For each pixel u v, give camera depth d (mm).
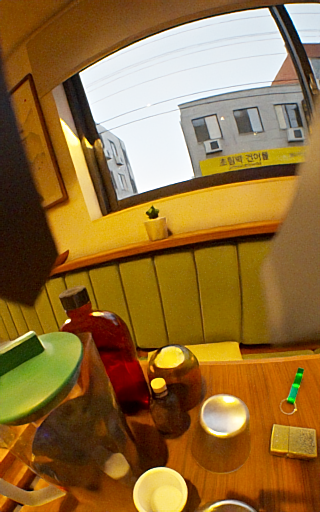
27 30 329
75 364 108
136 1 213
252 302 588
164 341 780
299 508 93
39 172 736
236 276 584
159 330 767
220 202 592
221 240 591
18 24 281
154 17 247
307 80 296
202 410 171
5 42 347
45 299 953
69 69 417
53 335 148
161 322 754
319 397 184
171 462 190
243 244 542
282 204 510
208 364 323
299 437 148
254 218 573
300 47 222
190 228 676
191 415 244
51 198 788
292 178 454
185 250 629
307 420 168
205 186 693
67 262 865
